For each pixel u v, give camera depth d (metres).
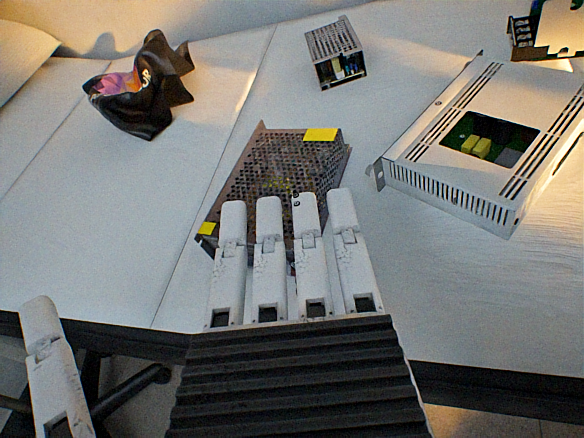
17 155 0.615
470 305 0.260
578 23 0.345
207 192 0.421
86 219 0.462
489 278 0.267
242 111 0.498
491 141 0.330
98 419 1.020
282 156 0.372
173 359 0.342
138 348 0.346
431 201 0.313
